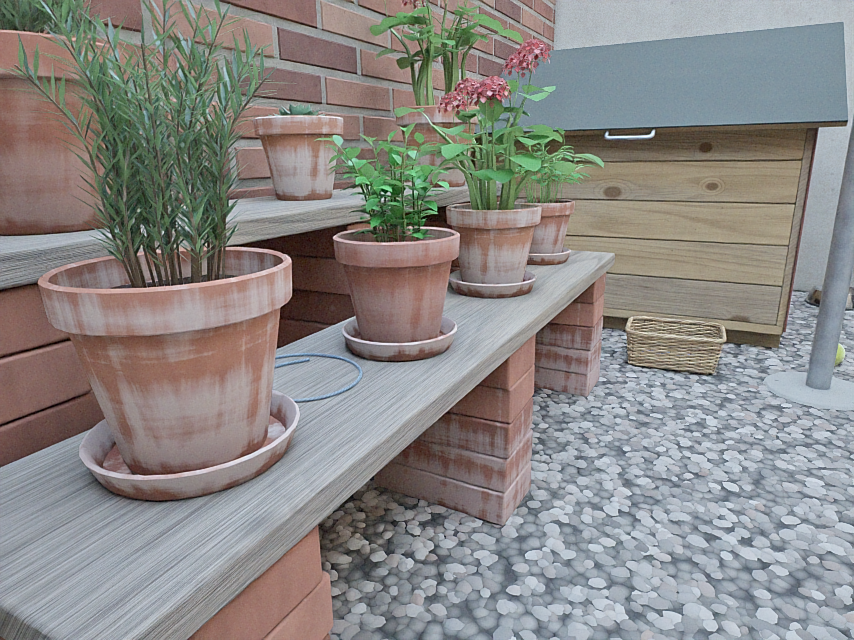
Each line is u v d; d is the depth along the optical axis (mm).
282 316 973
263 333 425
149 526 380
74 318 363
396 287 650
